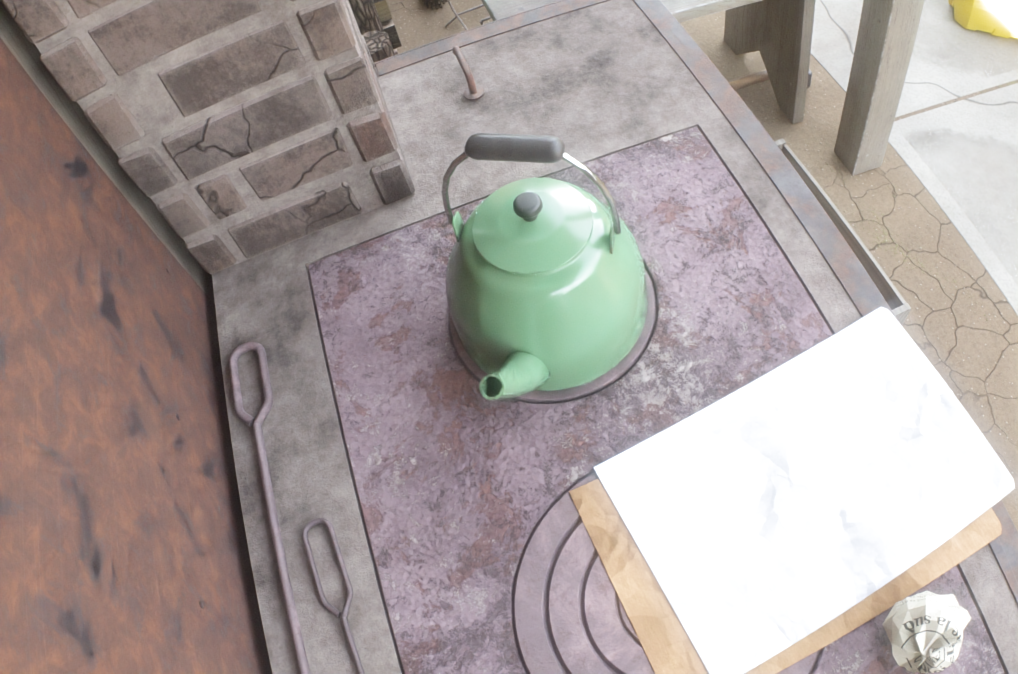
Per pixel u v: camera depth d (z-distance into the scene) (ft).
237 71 2.242
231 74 2.243
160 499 2.016
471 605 2.136
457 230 2.281
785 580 1.984
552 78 3.154
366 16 5.852
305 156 2.620
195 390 2.559
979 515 1.931
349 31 2.257
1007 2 5.527
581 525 2.194
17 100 1.842
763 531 2.067
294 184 2.711
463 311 2.309
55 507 1.499
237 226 2.792
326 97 2.449
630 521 2.163
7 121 1.762
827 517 2.045
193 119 2.340
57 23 1.864
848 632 1.874
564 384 2.376
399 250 2.830
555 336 2.200
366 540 2.301
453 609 2.139
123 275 2.269
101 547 1.624
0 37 1.803
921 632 1.659
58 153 2.032
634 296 2.278
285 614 2.220
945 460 2.038
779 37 5.412
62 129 2.097
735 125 2.834
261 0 2.071
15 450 1.424
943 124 5.544
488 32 3.388
